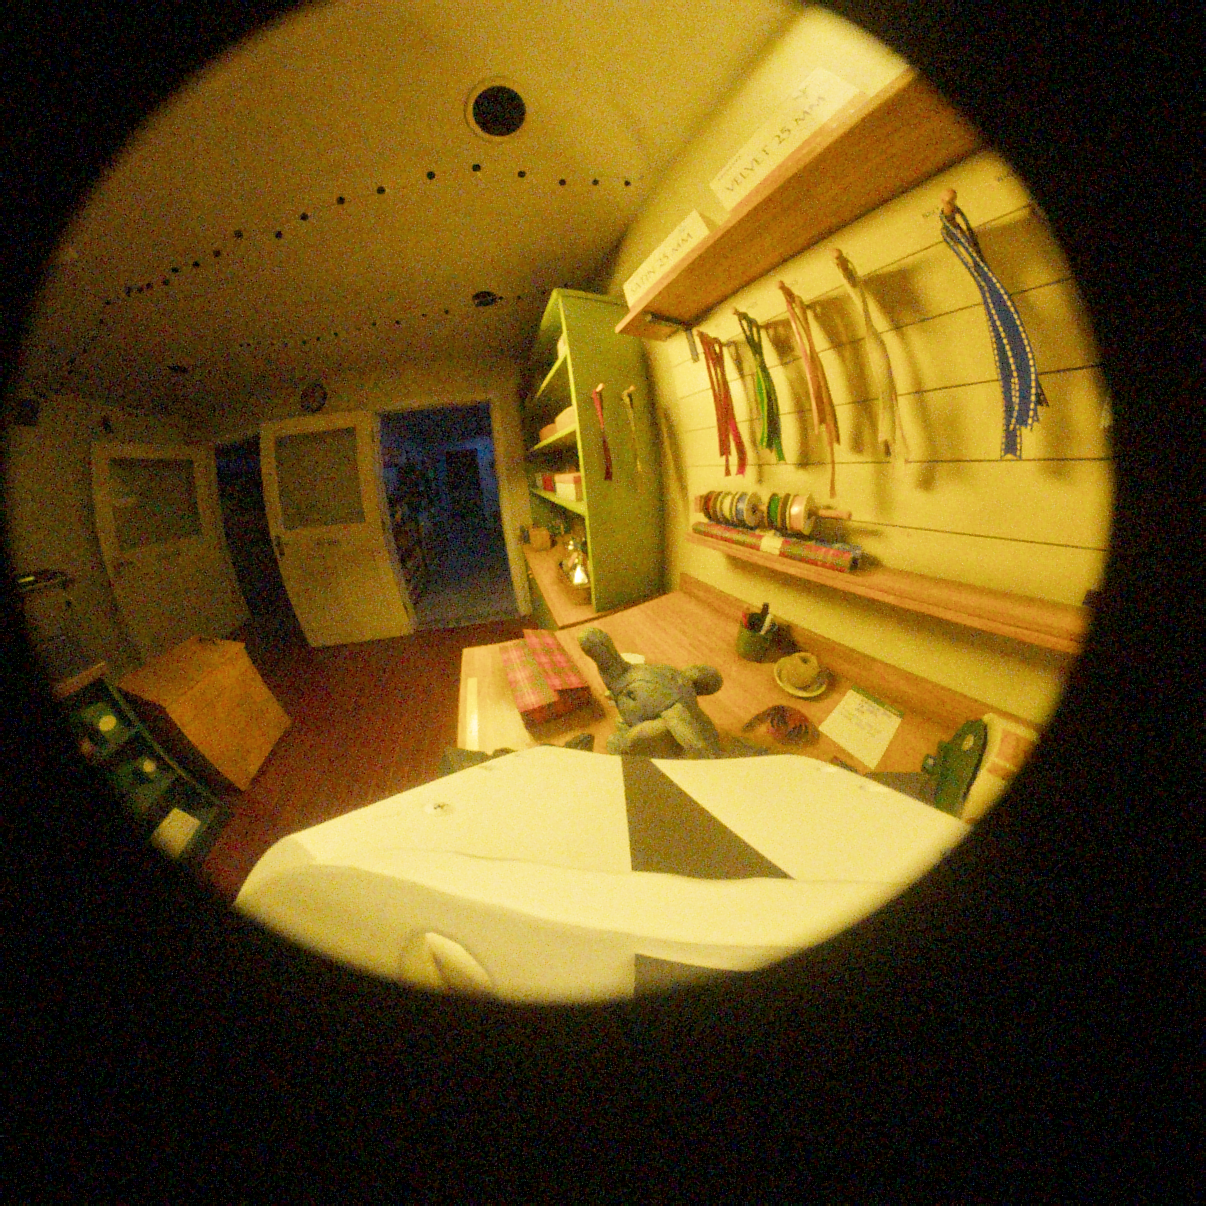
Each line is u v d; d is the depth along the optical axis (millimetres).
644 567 788
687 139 231
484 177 385
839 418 246
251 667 429
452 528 5602
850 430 230
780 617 362
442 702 919
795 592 343
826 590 276
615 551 752
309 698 666
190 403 728
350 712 686
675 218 436
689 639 464
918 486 130
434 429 4350
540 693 318
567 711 308
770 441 349
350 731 569
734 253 260
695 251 286
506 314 1252
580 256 820
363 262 589
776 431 329
